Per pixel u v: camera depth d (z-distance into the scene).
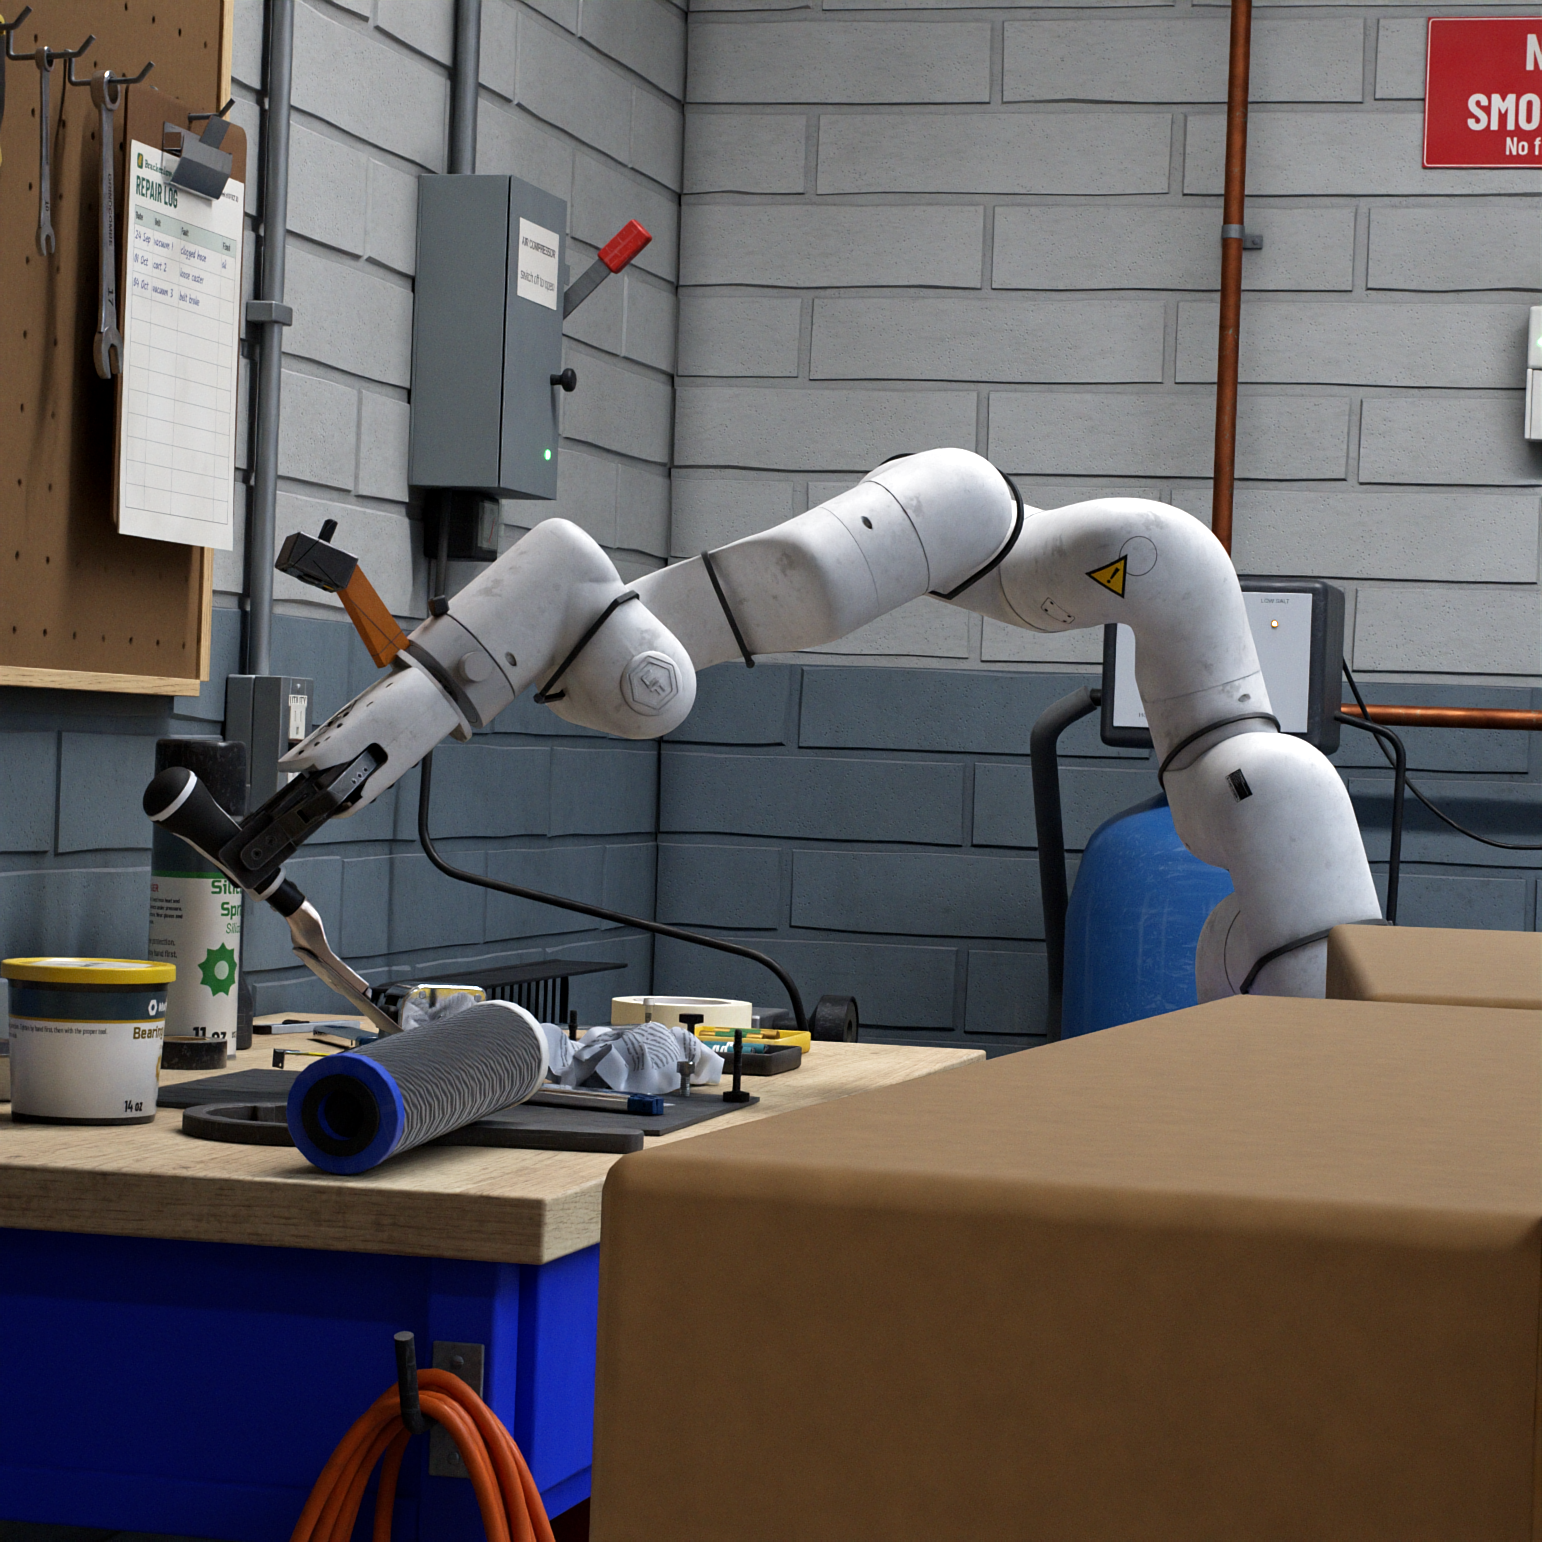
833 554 2.624
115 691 2.921
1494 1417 0.375
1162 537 2.677
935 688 4.398
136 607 2.962
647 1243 0.399
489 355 3.594
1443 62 4.266
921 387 4.406
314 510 3.385
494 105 3.826
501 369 3.592
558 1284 2.145
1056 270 4.368
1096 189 4.359
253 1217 2.086
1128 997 3.905
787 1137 0.423
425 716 2.511
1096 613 2.703
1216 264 4.326
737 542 2.662
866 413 4.417
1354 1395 0.379
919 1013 4.400
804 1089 2.769
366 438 3.503
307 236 3.345
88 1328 2.146
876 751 4.417
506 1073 2.271
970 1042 4.390
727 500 4.457
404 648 2.544
